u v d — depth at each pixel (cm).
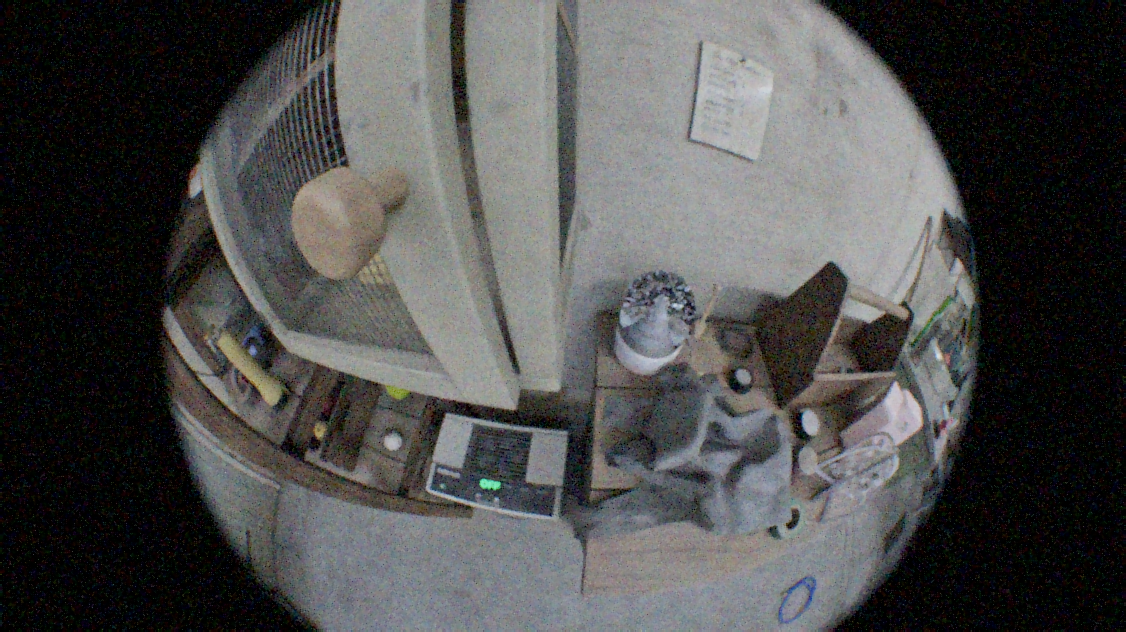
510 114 5.3
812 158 19.0
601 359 37.6
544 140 5.9
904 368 26.8
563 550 70.2
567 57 10.0
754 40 9.2
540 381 15.6
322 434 44.8
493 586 55.7
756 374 34.5
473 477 48.2
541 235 8.3
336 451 40.5
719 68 14.5
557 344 13.2
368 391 58.5
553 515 43.2
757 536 17.0
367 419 56.2
